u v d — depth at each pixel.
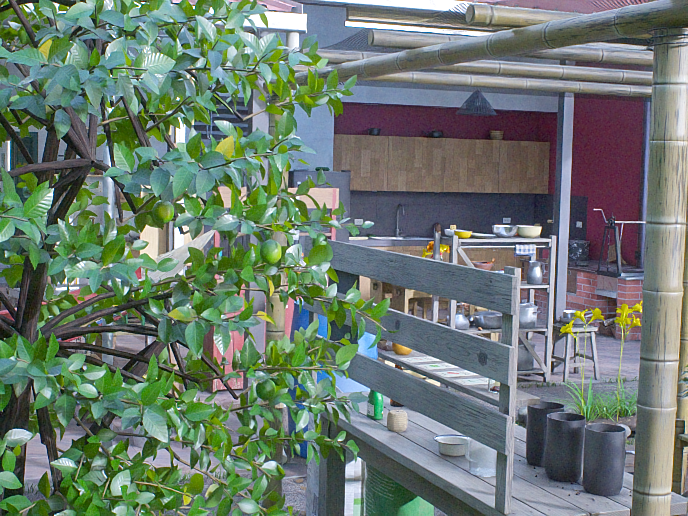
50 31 2.348
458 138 14.731
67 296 3.327
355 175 13.867
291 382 2.628
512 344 3.136
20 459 2.788
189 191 2.308
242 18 2.545
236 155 2.328
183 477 6.294
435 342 3.539
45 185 2.200
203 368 3.483
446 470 3.633
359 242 13.684
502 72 4.532
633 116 13.176
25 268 2.853
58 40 1.965
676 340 2.444
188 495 2.593
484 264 10.944
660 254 2.422
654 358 2.442
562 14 3.061
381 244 13.796
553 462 3.529
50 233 2.326
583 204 14.151
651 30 2.401
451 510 3.644
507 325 3.155
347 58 4.271
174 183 2.205
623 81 4.762
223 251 13.137
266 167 6.563
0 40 2.195
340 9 13.366
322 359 3.235
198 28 2.560
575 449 3.509
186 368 3.484
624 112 13.339
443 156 14.294
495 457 3.812
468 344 3.334
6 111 3.524
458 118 14.705
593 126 13.943
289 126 2.636
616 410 7.896
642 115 13.015
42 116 2.203
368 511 4.609
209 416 2.647
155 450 2.795
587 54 3.882
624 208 13.362
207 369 3.582
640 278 11.909
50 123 2.383
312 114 13.353
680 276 2.434
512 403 3.153
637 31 2.511
